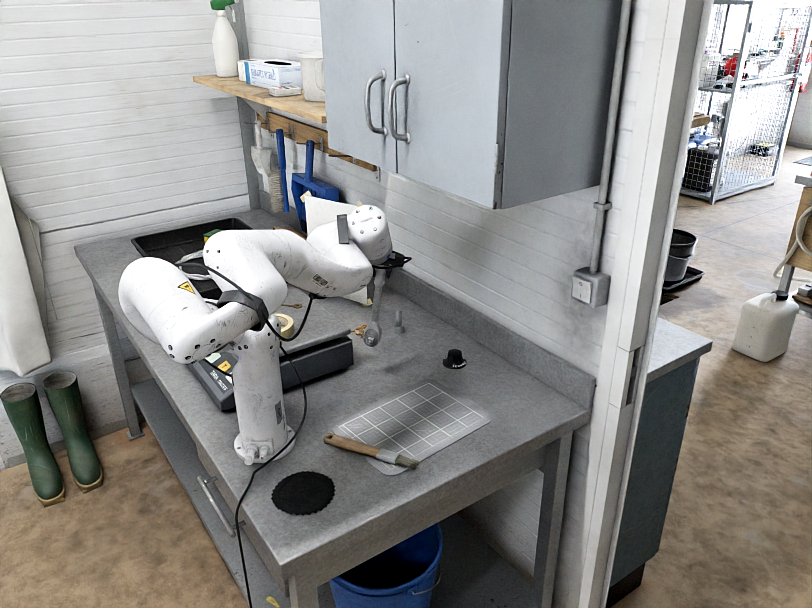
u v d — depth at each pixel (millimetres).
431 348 1709
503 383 1556
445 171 1220
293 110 1775
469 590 1782
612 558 1606
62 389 2436
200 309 927
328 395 1522
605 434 1444
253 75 2145
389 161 1370
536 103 1103
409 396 1509
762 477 2496
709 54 5158
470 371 1606
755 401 2940
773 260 4381
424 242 1847
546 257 1456
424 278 1896
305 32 2099
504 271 1589
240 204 2768
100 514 2376
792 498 2394
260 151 2469
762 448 2648
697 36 1088
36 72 2189
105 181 2434
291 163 2452
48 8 2143
